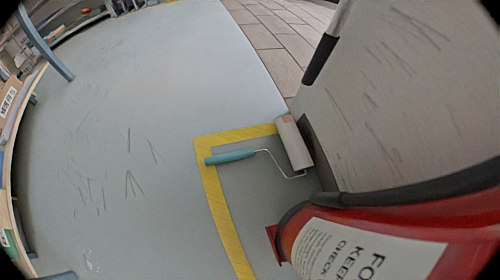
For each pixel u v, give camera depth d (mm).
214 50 593
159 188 372
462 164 72
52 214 266
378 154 200
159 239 314
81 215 300
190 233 330
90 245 260
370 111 198
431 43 72
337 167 316
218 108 475
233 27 689
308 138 407
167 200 361
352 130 248
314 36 698
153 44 621
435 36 62
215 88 506
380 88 167
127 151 405
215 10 809
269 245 328
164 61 561
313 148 396
